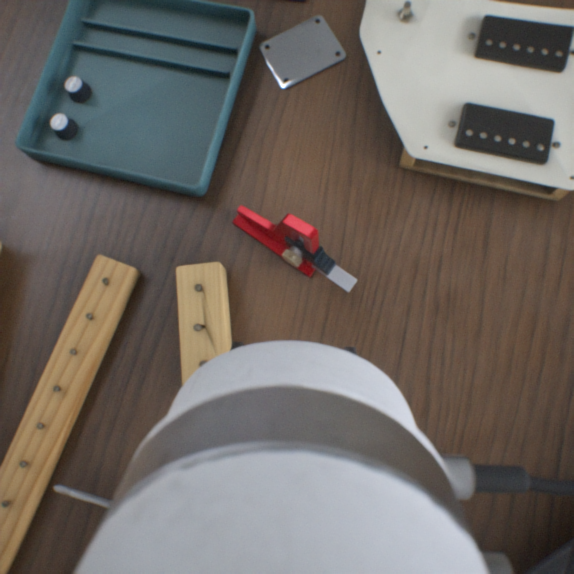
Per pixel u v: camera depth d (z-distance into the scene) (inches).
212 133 16.77
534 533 13.71
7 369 15.94
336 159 16.37
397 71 15.40
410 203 15.86
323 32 17.24
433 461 3.87
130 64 17.57
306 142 16.58
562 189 14.66
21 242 16.76
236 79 16.61
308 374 5.13
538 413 14.30
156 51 17.58
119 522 3.07
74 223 16.73
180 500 2.89
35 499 14.66
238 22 17.44
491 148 14.42
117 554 2.72
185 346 14.70
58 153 17.13
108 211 16.71
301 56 17.13
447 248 15.47
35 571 14.65
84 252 16.50
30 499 14.60
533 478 5.12
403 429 3.90
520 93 14.91
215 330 14.72
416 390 14.72
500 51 14.98
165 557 2.48
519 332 14.79
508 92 14.95
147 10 17.95
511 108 14.84
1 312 16.34
